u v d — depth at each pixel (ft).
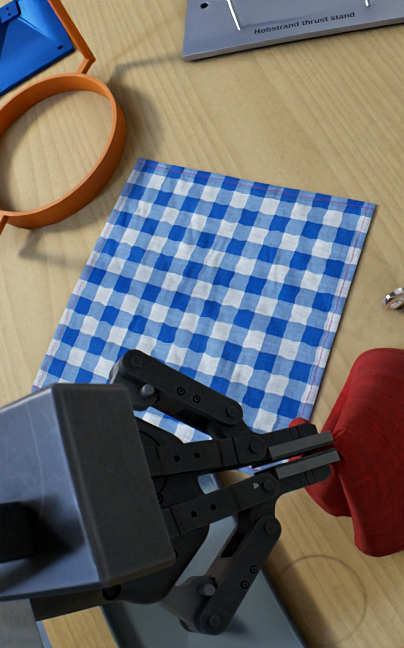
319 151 1.771
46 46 2.086
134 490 0.375
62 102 1.954
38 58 2.056
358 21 1.984
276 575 1.183
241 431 0.868
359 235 1.616
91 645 1.084
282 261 1.589
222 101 1.897
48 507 0.337
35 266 1.625
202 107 1.890
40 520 0.337
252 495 0.804
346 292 1.533
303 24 1.993
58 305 1.557
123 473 0.375
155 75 1.980
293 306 1.521
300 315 1.507
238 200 1.697
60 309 1.550
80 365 1.457
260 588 1.159
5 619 0.393
